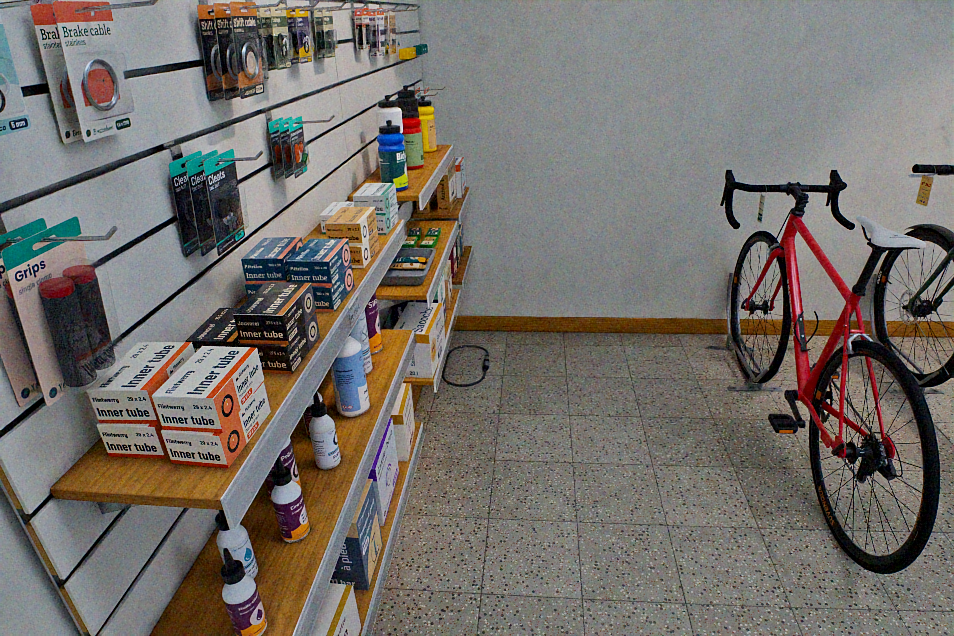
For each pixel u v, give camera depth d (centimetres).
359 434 116.9
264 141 112.5
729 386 266.4
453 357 298.5
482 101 269.4
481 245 301.0
